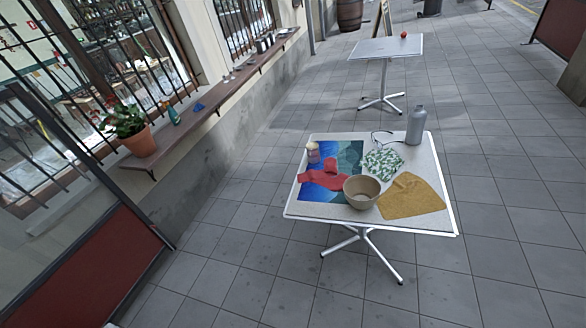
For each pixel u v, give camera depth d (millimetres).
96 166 1369
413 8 6682
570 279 1305
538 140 2099
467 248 1538
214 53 2363
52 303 1237
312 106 3477
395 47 2535
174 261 1932
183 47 2138
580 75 2319
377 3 8306
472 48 3846
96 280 1427
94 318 1432
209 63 2297
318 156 1342
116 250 1526
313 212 1106
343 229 1832
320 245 1770
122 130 1339
